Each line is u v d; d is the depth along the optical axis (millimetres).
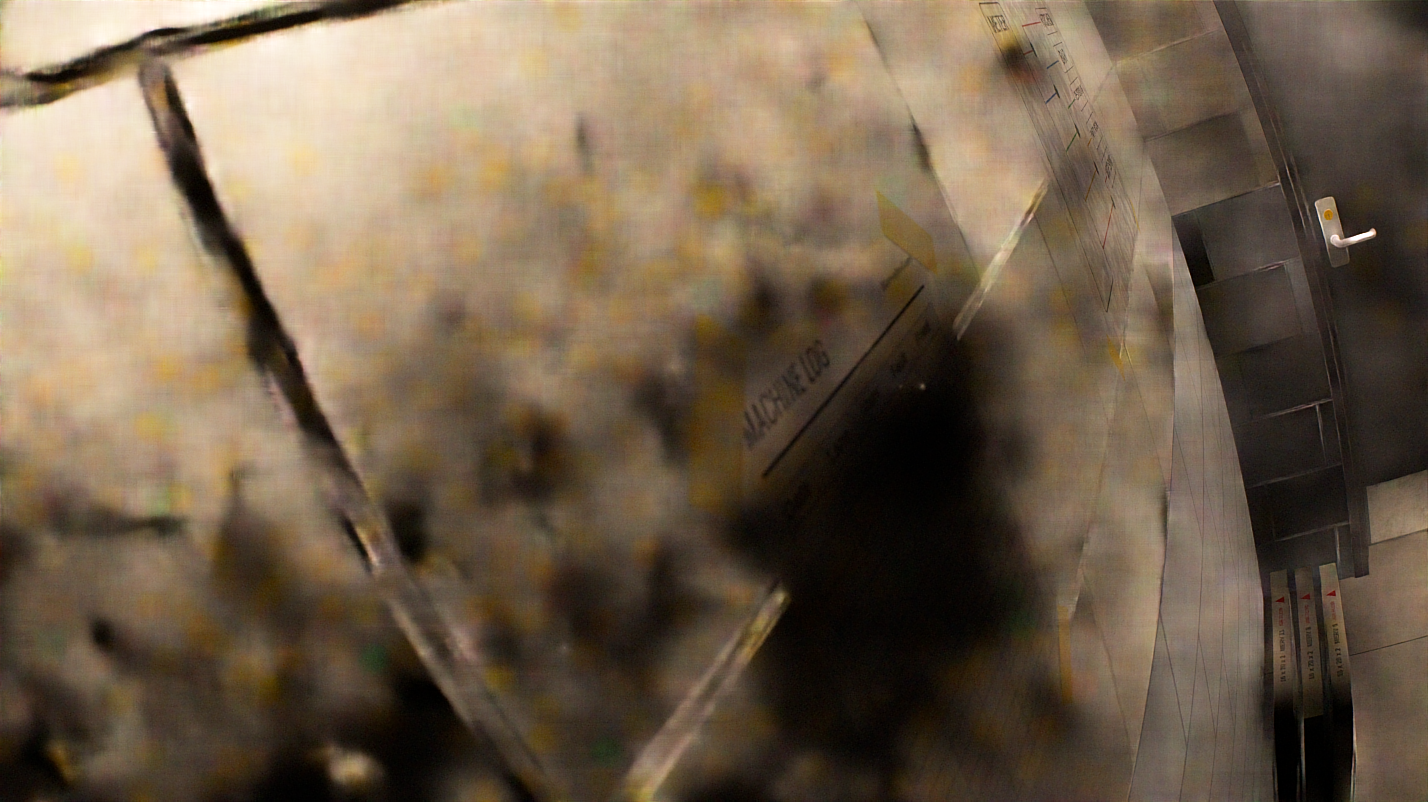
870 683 294
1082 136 998
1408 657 1611
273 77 167
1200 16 1684
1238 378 2011
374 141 187
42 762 100
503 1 232
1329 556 2035
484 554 187
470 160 210
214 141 153
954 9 649
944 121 526
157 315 138
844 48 424
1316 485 1989
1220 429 1727
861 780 279
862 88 428
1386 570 1931
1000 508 430
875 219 394
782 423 288
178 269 143
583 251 235
